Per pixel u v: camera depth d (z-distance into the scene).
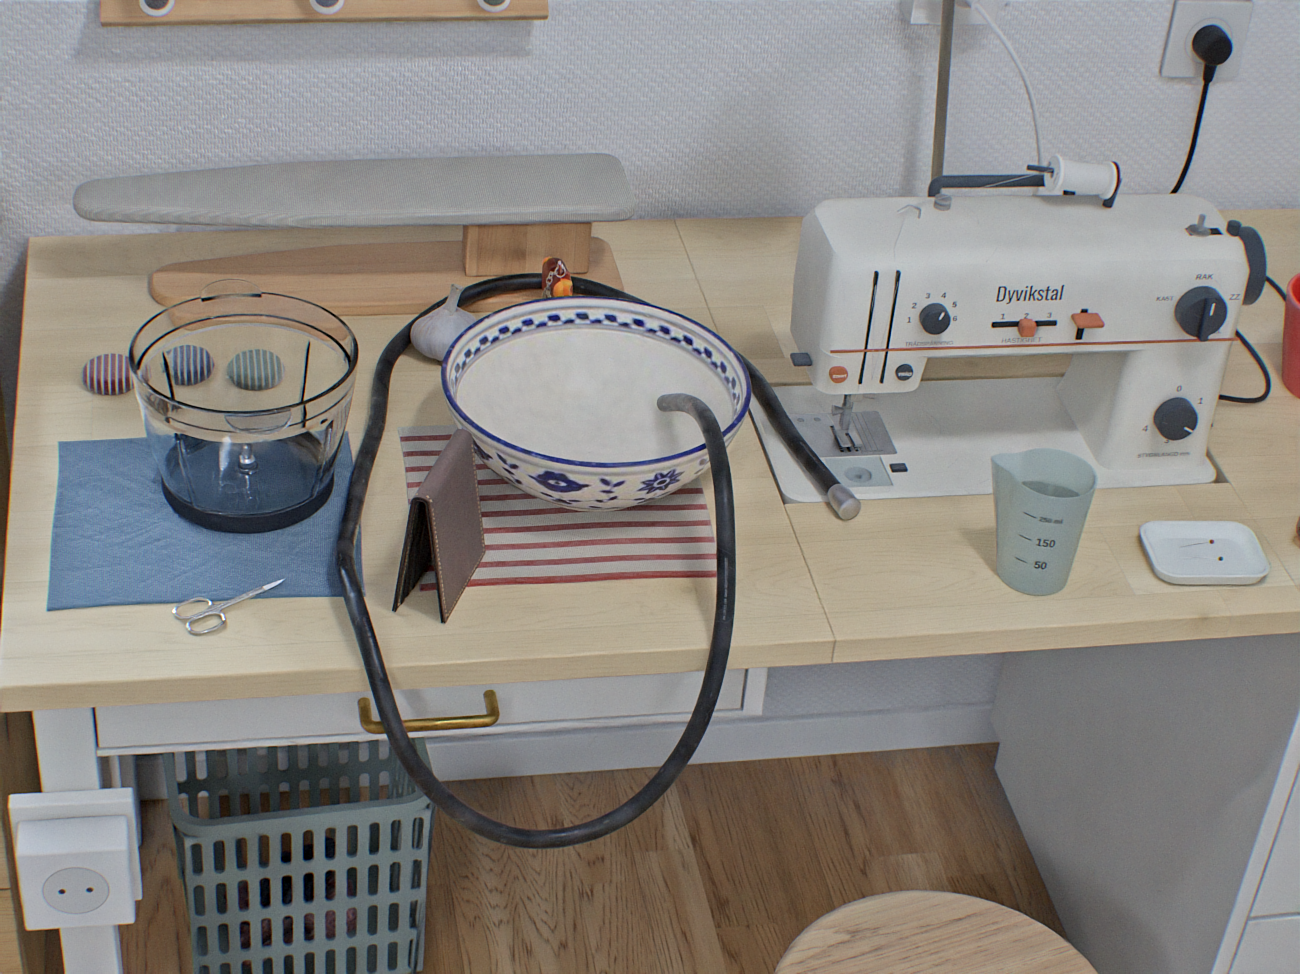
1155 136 2.297
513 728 1.765
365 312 2.047
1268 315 2.177
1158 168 2.321
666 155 2.211
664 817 2.620
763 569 1.792
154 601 1.702
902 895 1.920
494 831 1.695
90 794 1.717
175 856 2.509
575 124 2.173
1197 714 2.124
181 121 2.096
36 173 2.100
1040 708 2.537
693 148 2.211
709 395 1.890
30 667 1.633
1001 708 2.665
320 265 2.088
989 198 1.882
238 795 2.438
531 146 2.178
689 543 1.810
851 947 1.869
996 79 2.224
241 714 1.708
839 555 1.815
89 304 2.033
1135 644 2.264
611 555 1.791
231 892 2.245
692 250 2.189
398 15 2.020
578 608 1.736
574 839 1.716
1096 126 2.277
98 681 1.627
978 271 1.806
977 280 1.808
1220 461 1.965
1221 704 2.072
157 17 1.981
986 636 1.756
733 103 2.189
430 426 1.914
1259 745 1.997
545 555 1.785
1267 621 1.803
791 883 2.549
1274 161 2.341
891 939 1.880
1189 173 2.331
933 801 2.674
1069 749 2.455
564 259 2.096
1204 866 2.122
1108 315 1.848
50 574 1.718
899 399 2.005
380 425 1.889
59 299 2.036
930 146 2.257
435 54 2.102
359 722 1.734
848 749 2.726
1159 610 1.788
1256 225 2.325
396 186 2.030
